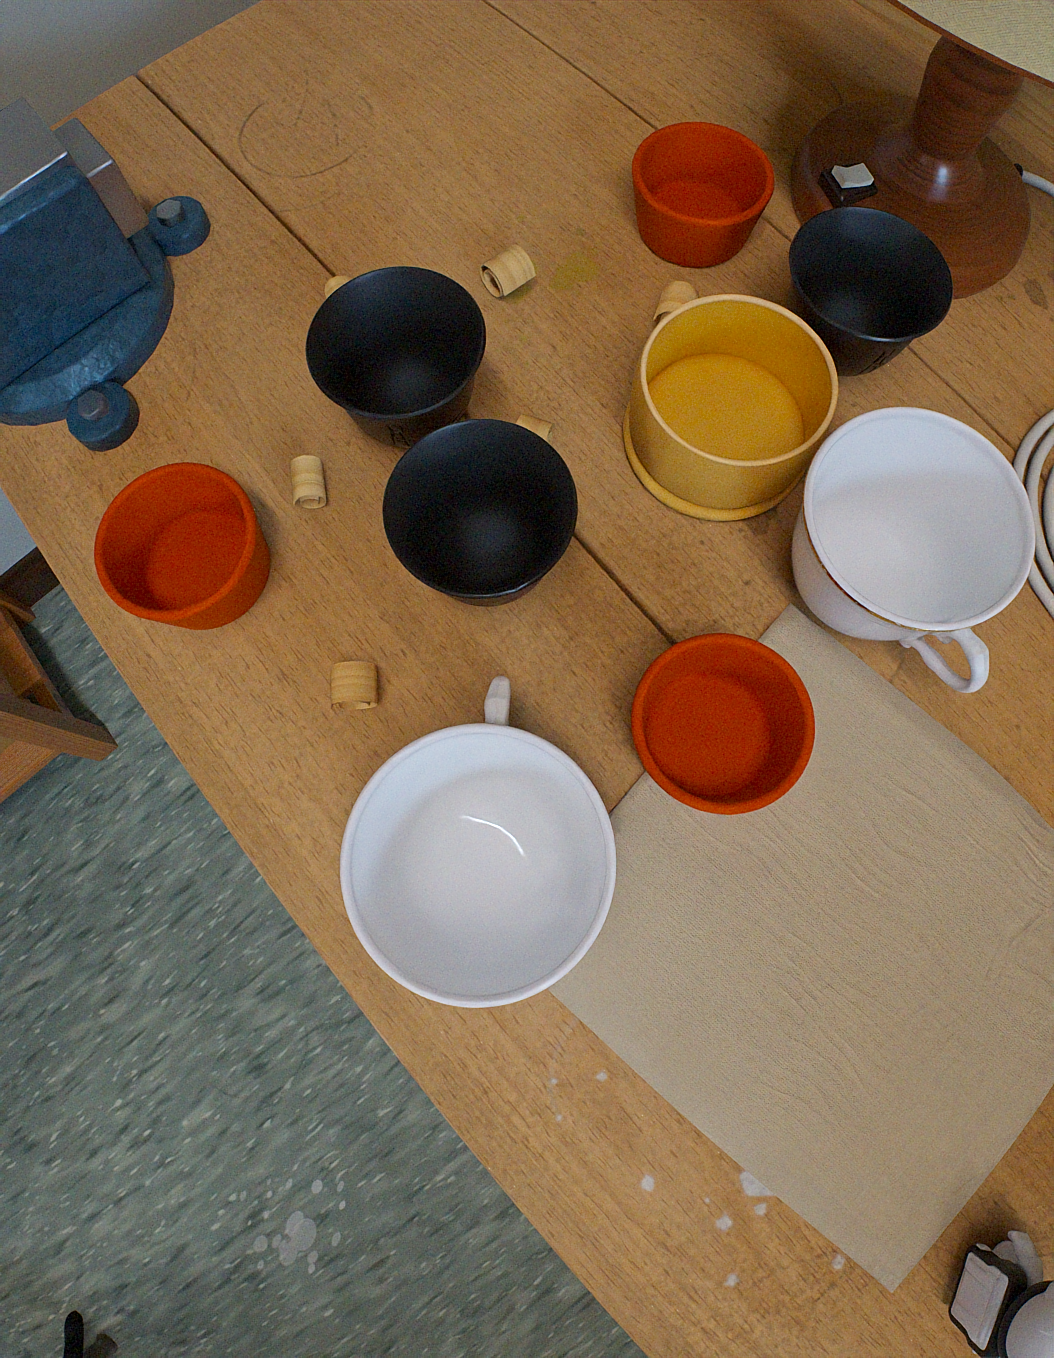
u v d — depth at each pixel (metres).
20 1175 1.031
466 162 0.391
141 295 0.351
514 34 0.416
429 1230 1.026
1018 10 0.198
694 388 0.345
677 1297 0.270
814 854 0.307
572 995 0.295
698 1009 0.294
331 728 0.320
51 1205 1.022
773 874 0.306
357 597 0.334
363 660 0.327
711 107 0.402
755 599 0.334
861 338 0.302
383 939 0.244
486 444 0.298
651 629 0.331
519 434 0.291
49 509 0.344
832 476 0.303
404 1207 1.033
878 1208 0.276
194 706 0.322
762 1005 0.294
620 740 0.320
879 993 0.295
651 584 0.336
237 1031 1.088
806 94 0.406
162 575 0.330
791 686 0.288
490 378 0.359
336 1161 1.047
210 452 0.350
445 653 0.328
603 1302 0.270
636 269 0.374
